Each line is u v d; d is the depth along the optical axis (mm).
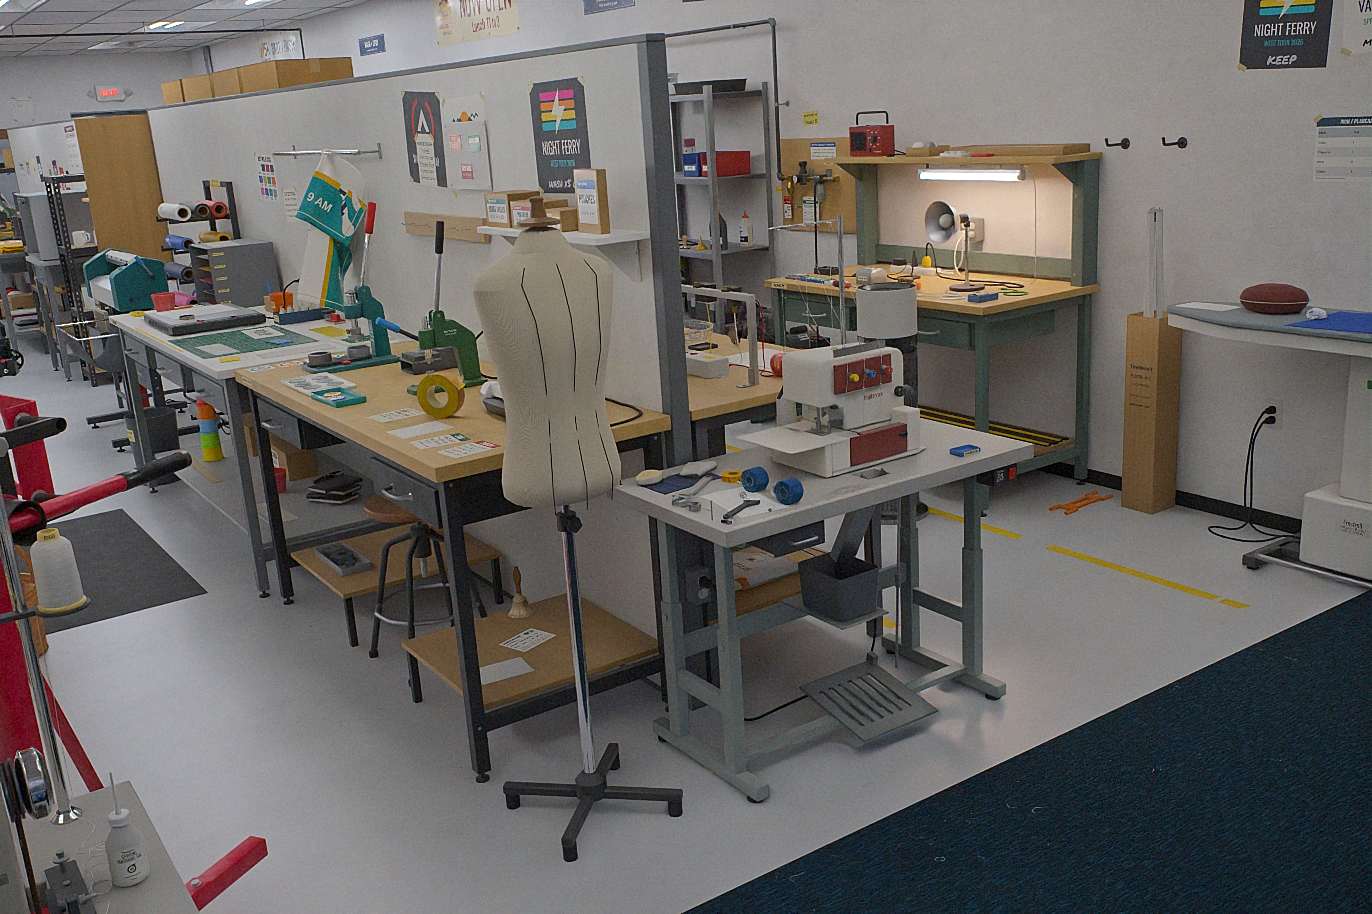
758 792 3215
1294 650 3883
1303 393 4690
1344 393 4561
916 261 5965
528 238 2824
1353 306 4470
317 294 5169
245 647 4431
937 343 5261
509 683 3549
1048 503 5366
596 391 2935
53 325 10088
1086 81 5194
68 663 4398
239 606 4817
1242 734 3417
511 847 3118
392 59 11001
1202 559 4646
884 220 6339
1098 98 5163
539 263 2813
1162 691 3681
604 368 2950
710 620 3760
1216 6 4666
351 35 11665
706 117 6717
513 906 2886
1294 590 4321
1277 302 4396
